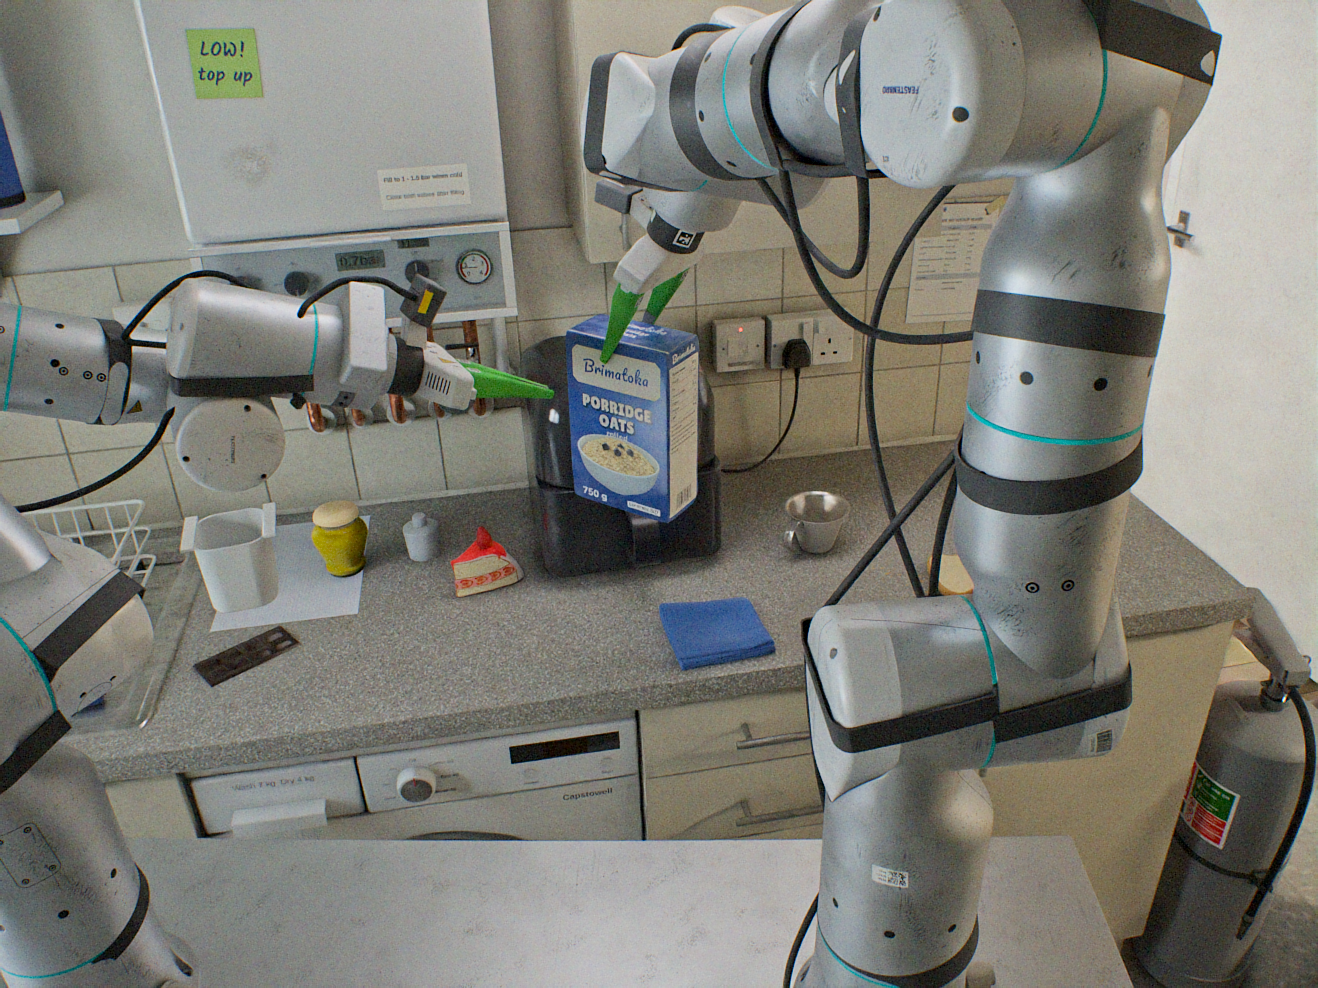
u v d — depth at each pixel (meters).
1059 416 0.581
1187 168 2.866
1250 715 1.673
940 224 1.443
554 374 1.475
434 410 1.731
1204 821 1.746
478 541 1.523
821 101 0.595
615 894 1.020
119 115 1.462
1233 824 1.704
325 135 1.244
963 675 0.665
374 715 1.309
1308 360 2.547
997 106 0.485
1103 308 0.549
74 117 1.453
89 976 0.828
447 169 1.287
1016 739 0.673
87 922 0.812
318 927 0.993
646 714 1.399
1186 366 2.989
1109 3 0.498
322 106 1.228
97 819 0.810
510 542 1.675
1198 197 2.841
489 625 1.475
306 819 1.358
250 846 1.087
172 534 1.733
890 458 1.894
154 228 1.542
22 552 0.781
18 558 0.777
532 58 1.529
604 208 1.350
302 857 1.072
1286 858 1.746
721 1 1.258
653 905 1.007
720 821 1.518
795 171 0.640
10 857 0.753
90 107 1.451
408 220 1.309
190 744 1.269
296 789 1.365
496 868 1.053
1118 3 0.500
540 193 1.622
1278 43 2.488
